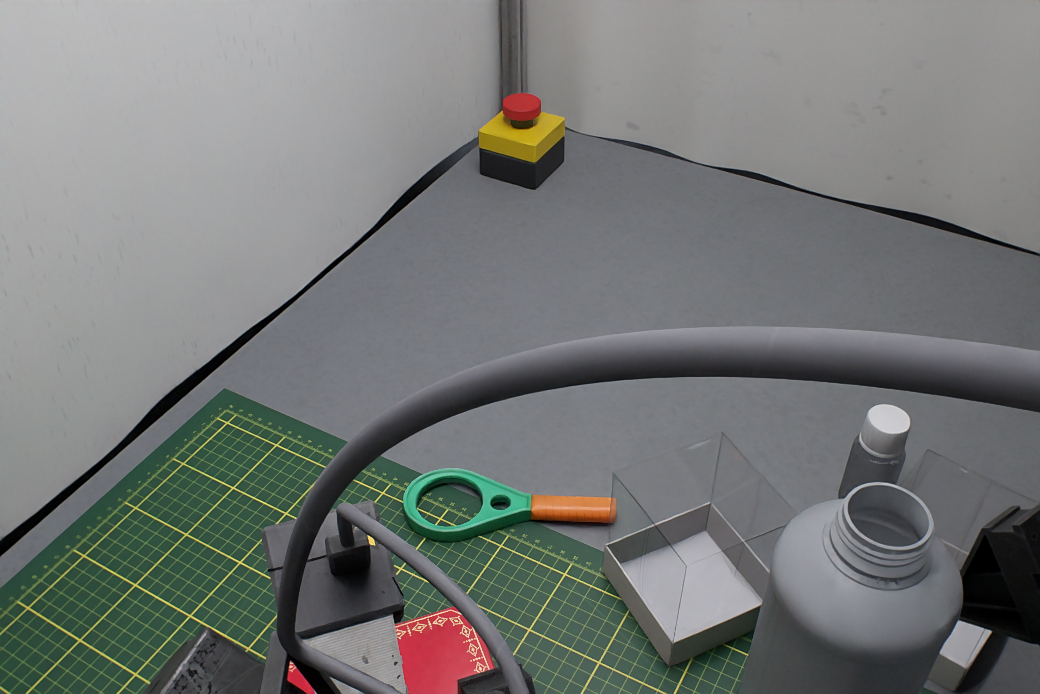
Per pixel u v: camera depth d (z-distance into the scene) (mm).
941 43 907
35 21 604
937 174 984
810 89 988
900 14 906
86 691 616
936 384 67
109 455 892
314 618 291
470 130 1129
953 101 935
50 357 695
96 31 647
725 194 1048
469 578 680
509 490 724
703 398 816
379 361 853
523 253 970
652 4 1024
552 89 1143
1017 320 887
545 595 669
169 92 719
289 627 213
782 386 825
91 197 688
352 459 127
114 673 626
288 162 857
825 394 818
